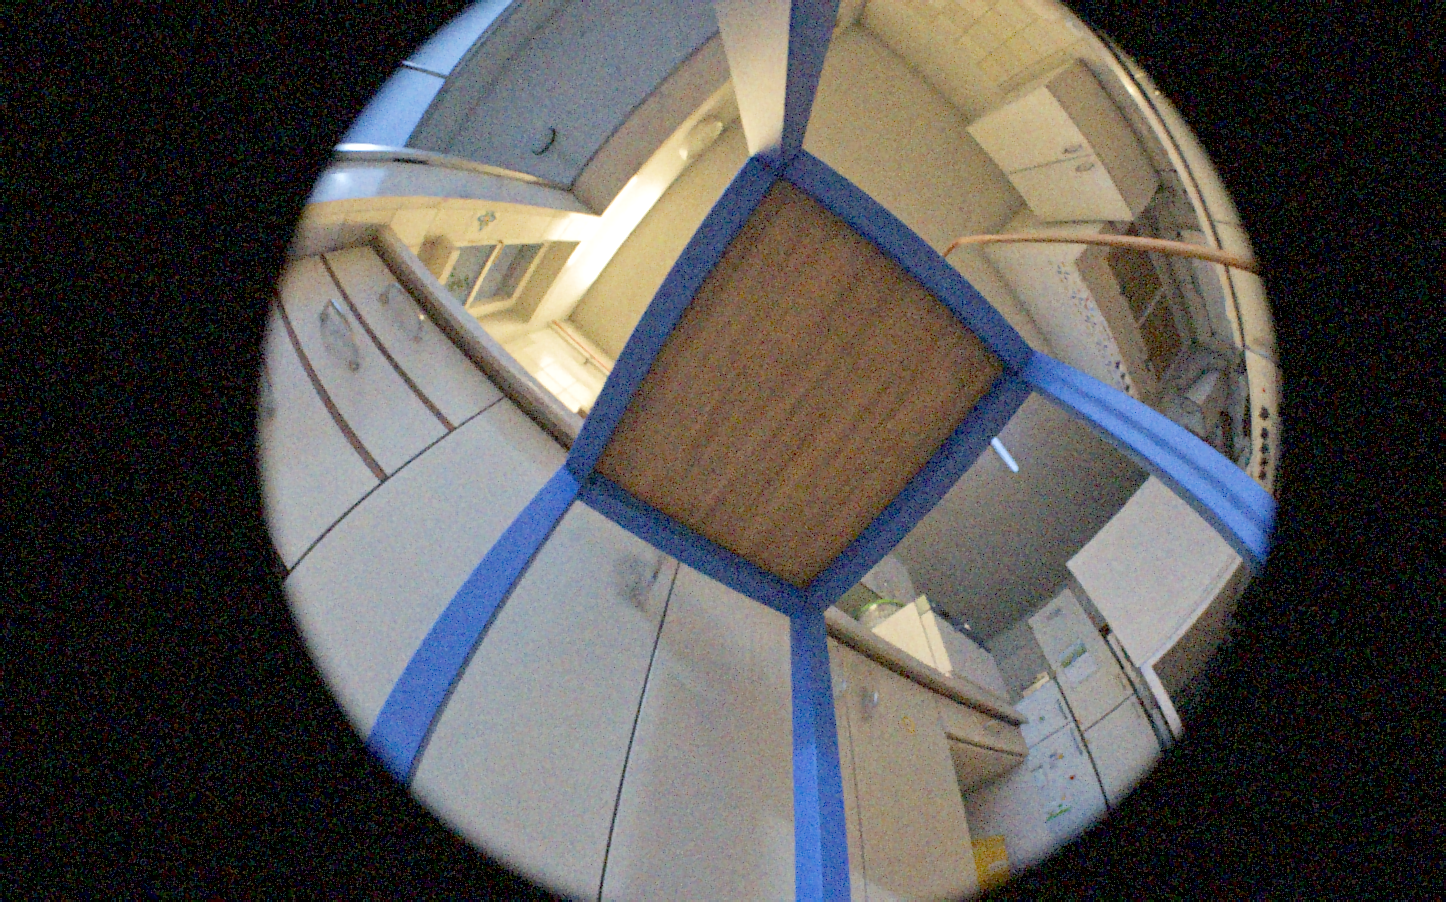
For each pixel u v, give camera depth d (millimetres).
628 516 489
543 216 1128
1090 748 1403
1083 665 1926
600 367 2057
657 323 402
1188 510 1049
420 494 363
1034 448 2549
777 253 407
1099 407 282
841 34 1588
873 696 668
